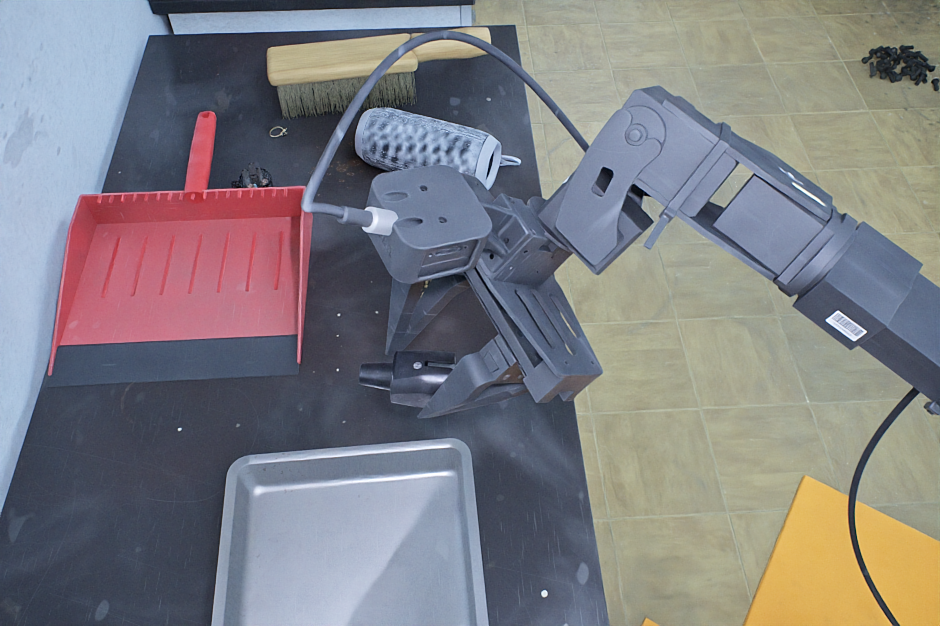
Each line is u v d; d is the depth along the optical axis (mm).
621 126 373
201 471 730
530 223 406
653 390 1775
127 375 790
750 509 1609
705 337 1862
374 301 849
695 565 1540
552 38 2559
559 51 2519
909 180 2177
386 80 1024
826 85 2421
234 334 817
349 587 664
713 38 2562
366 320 834
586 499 716
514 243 398
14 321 774
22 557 683
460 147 894
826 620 728
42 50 855
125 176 960
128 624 650
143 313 833
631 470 1659
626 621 1478
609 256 407
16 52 802
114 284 856
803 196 365
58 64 890
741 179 2177
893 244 377
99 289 852
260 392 781
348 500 710
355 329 827
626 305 1917
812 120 2325
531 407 772
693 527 1586
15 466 764
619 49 2526
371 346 814
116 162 974
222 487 721
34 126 830
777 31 2586
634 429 1716
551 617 654
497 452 743
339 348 812
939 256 2014
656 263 1997
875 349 369
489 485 723
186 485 722
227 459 738
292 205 904
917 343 356
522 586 669
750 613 732
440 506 707
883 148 2253
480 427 759
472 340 819
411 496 712
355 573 671
